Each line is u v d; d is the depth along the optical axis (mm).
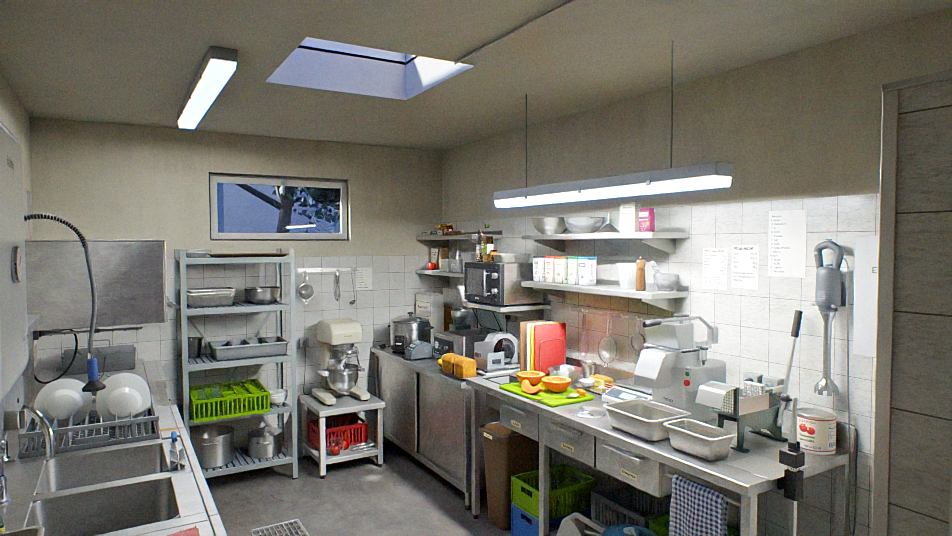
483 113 3962
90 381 2519
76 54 2709
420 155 5476
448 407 4207
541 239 3991
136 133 4335
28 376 3206
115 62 2830
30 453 2447
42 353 4098
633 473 2662
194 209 4544
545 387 3393
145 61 2815
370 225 5256
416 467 4775
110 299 3046
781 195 2761
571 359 4019
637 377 2796
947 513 881
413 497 4211
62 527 2075
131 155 4324
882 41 2386
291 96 3491
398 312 5418
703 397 2500
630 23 2344
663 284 3187
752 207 2888
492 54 2724
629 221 3352
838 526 2515
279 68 3210
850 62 2491
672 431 2512
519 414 3347
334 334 4625
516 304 4234
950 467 877
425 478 4551
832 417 2454
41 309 2903
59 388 2759
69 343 4174
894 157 927
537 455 3783
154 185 4404
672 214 3301
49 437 1911
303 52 3271
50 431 1916
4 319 994
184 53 2699
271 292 4480
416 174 5463
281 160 4856
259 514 3953
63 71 2975
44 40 2522
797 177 2695
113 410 2763
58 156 4106
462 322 4989
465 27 2383
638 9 2204
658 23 2345
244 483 4465
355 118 4110
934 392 892
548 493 3251
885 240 941
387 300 5361
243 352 4375
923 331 902
